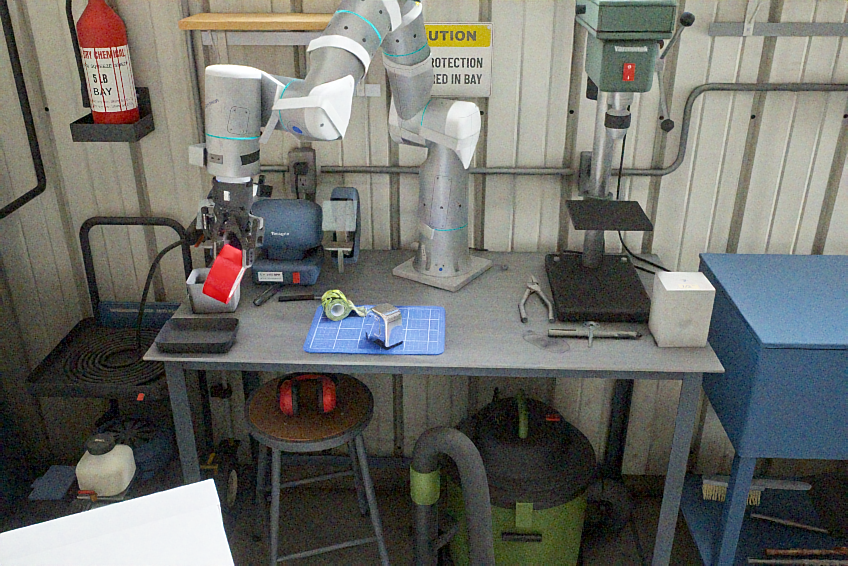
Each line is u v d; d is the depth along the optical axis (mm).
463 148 1790
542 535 1889
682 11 1835
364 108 1965
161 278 2224
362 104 1961
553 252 2102
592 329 1618
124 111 1890
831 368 1586
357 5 1437
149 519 1142
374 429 2395
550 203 2051
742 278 1839
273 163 2039
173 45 1919
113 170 2069
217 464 2261
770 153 1966
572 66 1915
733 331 1732
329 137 1397
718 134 1951
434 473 1720
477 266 1980
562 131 1967
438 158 1808
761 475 2417
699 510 2125
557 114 1949
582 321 1743
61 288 2233
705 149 1969
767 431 1660
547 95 1932
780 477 2249
